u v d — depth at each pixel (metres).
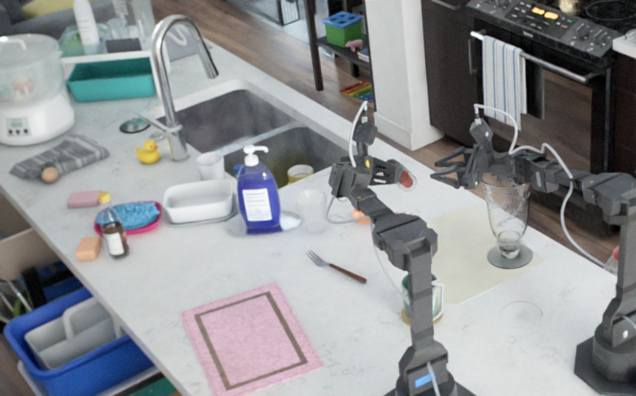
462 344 2.304
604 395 2.138
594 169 4.018
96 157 3.127
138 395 2.789
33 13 5.412
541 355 2.256
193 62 3.737
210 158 3.000
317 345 2.330
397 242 1.878
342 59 5.911
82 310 2.759
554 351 2.265
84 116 3.408
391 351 2.297
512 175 2.290
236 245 2.698
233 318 2.427
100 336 2.836
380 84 4.961
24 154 3.203
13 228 3.243
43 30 5.093
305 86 5.630
